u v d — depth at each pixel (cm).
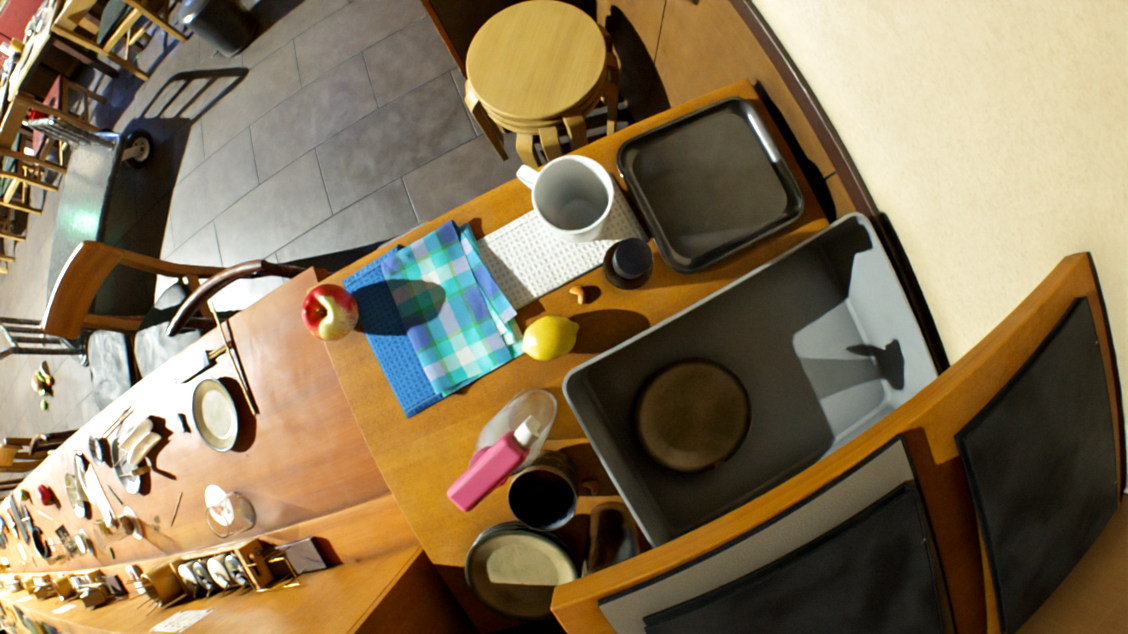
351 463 67.8
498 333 59.4
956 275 42.4
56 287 62.5
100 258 72.0
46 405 130.5
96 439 63.0
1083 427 19.7
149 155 149.6
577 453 58.3
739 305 60.8
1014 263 33.1
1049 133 24.2
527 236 61.7
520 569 52.3
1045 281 24.2
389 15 159.7
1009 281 34.4
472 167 151.0
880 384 59.2
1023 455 19.6
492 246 61.5
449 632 51.0
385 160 151.4
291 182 150.5
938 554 19.4
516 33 101.3
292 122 153.8
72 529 59.2
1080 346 20.5
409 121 153.3
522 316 60.6
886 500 19.8
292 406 68.9
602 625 19.8
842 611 18.0
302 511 66.2
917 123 39.4
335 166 151.2
